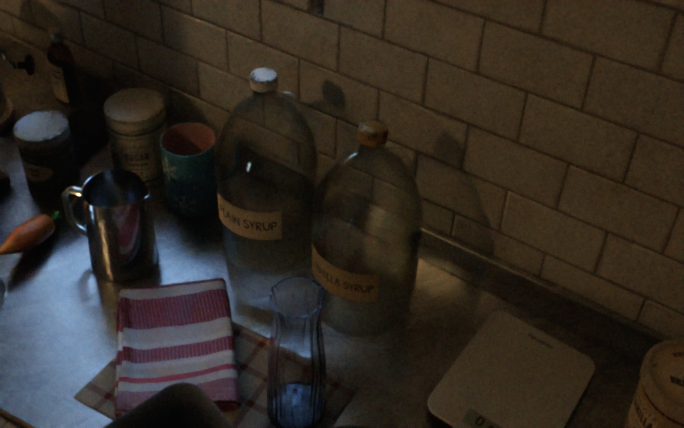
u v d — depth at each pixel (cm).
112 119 130.8
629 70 93.1
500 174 111.5
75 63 157.3
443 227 122.9
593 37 93.6
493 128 108.3
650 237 102.8
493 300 120.9
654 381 93.9
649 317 109.2
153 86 147.3
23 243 121.2
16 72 165.4
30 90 160.4
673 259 102.7
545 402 104.5
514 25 98.8
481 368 108.4
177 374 106.5
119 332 110.5
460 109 109.9
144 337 111.0
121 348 108.4
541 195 109.3
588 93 97.7
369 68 115.5
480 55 103.9
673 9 87.0
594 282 111.6
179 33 135.6
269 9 121.0
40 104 156.6
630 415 100.5
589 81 96.9
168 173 128.5
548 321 118.0
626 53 92.3
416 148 118.0
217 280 119.4
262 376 108.1
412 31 107.9
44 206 133.3
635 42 91.1
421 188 121.5
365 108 119.9
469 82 106.8
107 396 104.5
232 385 104.5
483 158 111.8
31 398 104.0
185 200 130.4
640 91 93.6
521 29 98.7
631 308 110.2
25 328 112.9
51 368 107.8
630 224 103.5
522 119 105.1
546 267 115.2
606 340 113.6
